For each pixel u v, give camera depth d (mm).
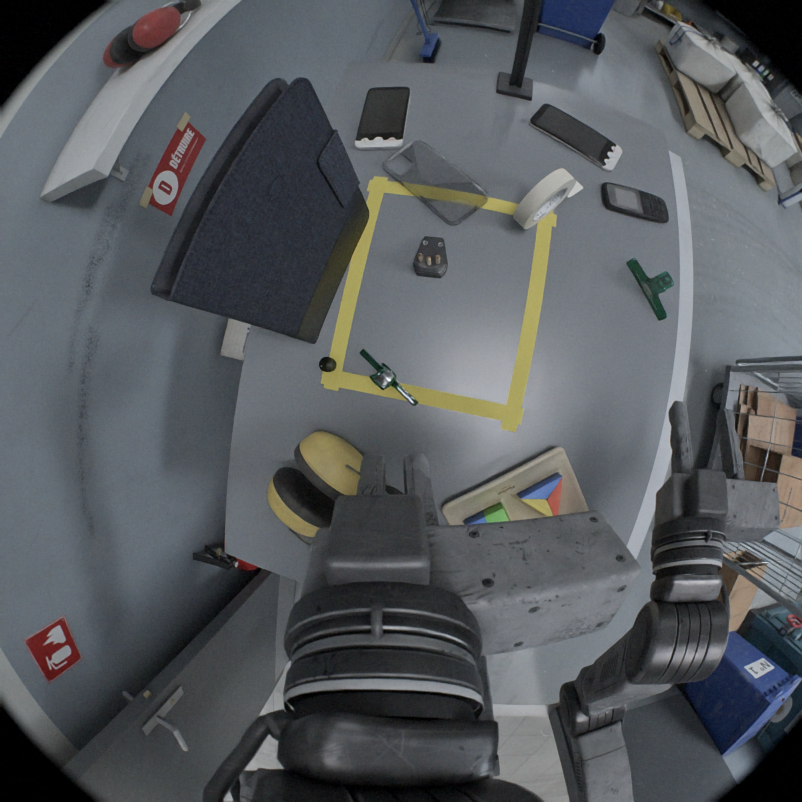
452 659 79
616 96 1116
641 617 183
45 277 294
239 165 168
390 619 86
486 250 412
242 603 890
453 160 407
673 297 387
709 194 1106
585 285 402
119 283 473
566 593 102
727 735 464
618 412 407
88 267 384
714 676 908
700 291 1170
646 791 446
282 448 453
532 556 118
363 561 94
